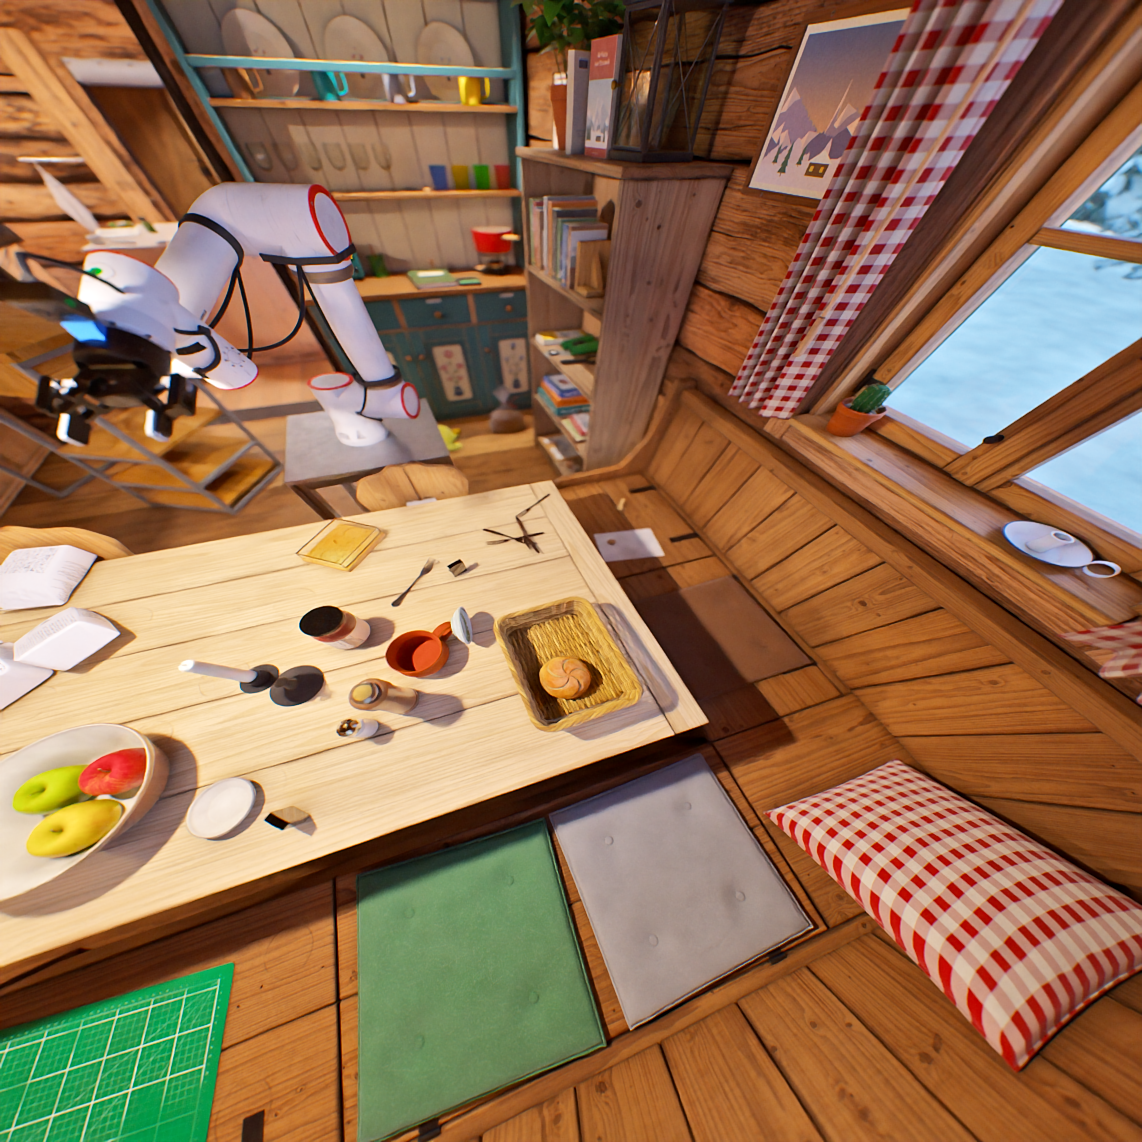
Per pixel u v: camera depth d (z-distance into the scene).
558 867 0.727
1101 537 0.575
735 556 1.202
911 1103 0.435
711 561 1.234
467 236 1.950
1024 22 0.383
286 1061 0.574
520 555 0.888
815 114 0.656
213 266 0.615
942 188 0.542
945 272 0.601
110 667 0.697
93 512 1.934
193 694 0.667
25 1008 0.605
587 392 1.379
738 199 0.848
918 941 0.536
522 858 0.716
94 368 0.415
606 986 0.628
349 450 1.101
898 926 0.557
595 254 1.131
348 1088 0.559
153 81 2.681
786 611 1.075
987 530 0.628
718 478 1.175
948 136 0.456
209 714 0.645
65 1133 0.530
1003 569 0.635
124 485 1.780
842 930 0.675
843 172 0.549
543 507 0.998
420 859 0.719
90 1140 0.527
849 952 0.643
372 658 0.715
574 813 0.763
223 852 0.526
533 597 0.811
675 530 1.325
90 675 0.687
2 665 0.628
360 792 0.574
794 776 0.833
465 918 0.659
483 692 0.676
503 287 1.877
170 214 3.261
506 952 0.632
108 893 0.497
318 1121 0.540
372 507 1.000
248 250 0.670
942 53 0.418
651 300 1.055
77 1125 0.534
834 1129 0.432
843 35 0.587
